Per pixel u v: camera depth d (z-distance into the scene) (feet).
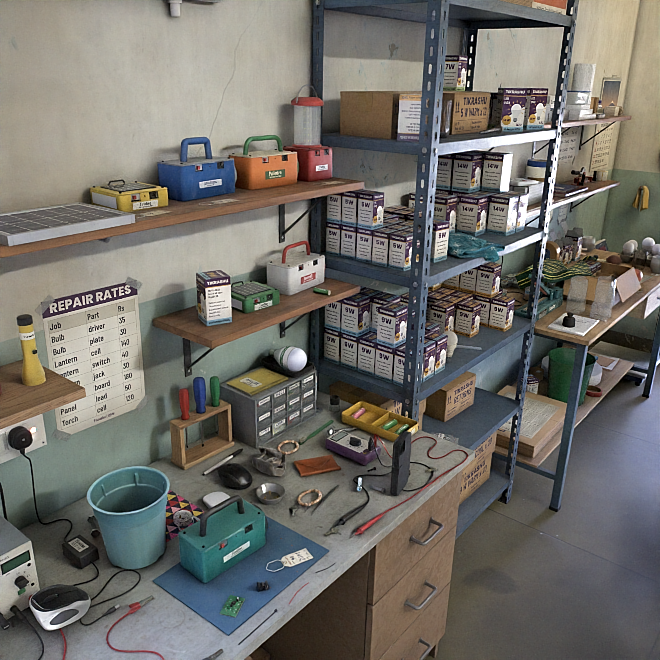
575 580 7.947
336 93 6.439
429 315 8.125
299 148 5.794
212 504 5.051
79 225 3.832
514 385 11.630
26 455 4.756
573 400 8.592
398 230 6.291
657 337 12.158
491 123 7.394
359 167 7.013
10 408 3.886
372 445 5.807
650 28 12.710
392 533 5.188
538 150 10.360
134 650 3.819
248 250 6.018
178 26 4.879
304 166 5.795
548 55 10.024
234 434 6.070
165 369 5.588
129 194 4.405
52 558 4.542
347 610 5.441
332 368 6.952
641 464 10.386
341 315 6.846
